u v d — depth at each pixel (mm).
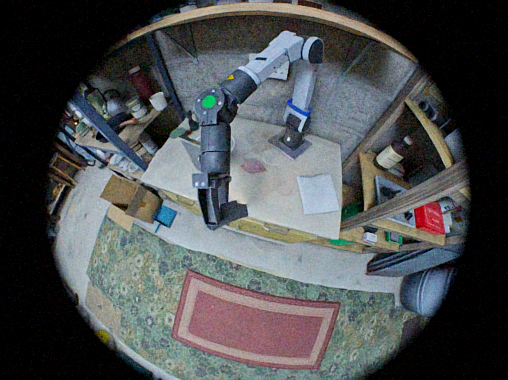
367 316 867
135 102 392
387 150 413
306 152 578
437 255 480
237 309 941
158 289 951
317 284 1039
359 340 762
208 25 245
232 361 721
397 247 692
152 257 1065
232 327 869
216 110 193
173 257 1087
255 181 513
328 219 465
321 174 510
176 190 490
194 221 1237
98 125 258
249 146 579
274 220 459
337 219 465
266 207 476
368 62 241
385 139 468
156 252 1089
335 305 945
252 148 575
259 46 310
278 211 472
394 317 812
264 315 926
